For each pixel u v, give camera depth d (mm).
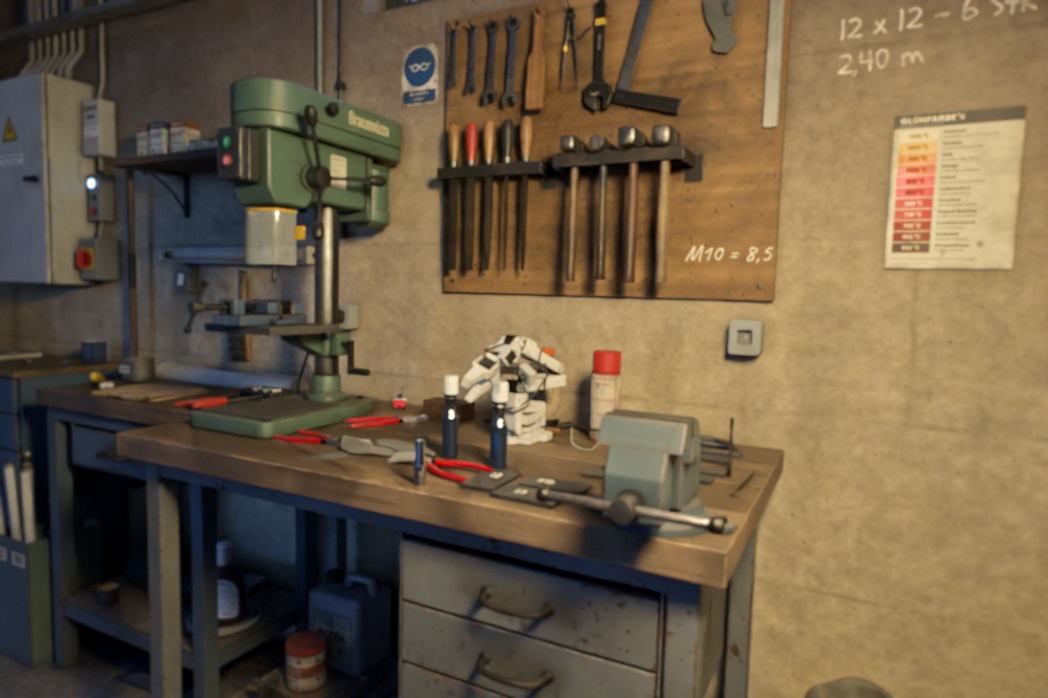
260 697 1584
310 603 1824
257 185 1457
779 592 1473
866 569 1389
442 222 1818
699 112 1469
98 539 2213
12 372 2182
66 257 2430
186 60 2248
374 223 1783
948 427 1306
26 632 2056
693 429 870
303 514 2033
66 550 2041
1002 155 1234
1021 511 1261
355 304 1959
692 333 1525
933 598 1337
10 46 2626
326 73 1972
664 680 937
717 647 1365
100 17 2314
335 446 1351
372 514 1166
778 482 1459
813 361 1411
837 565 1415
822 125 1375
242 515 2264
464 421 1648
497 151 1706
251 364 2197
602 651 980
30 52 2616
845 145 1358
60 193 2399
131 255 2350
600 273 1500
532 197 1669
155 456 1370
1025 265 1234
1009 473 1266
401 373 1915
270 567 2216
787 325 1430
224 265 2226
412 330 1887
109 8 2237
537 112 1648
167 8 2275
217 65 2181
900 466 1349
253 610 1955
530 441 1421
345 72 1939
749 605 1411
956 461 1304
